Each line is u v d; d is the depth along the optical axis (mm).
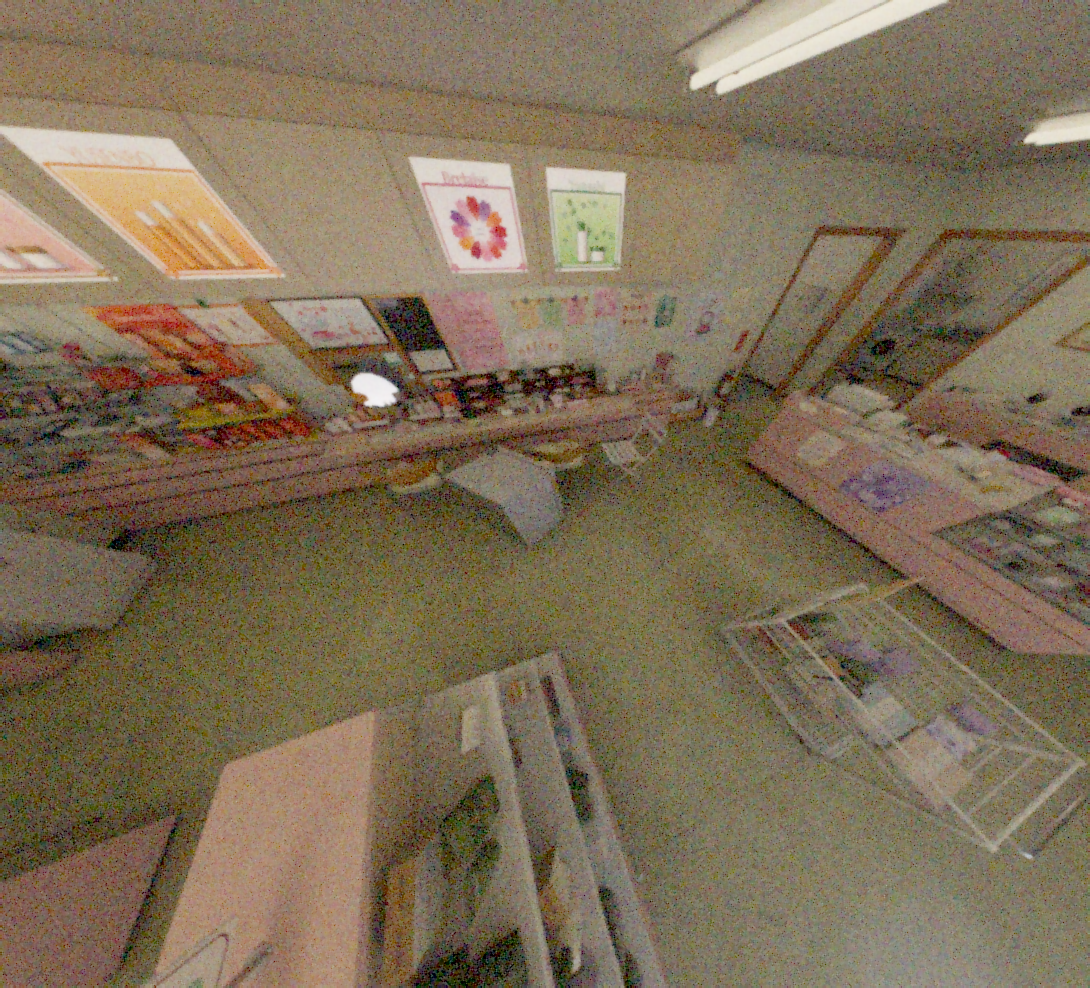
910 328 4235
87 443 1823
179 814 1161
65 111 906
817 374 3668
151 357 1576
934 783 781
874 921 1008
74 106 904
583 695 1477
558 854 753
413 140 1164
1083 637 1352
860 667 1093
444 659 1588
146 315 1416
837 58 823
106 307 1356
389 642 1647
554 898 644
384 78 998
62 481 1711
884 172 2007
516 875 573
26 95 880
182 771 1251
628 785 1242
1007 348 2304
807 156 1781
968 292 3968
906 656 1107
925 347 4216
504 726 754
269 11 686
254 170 1104
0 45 816
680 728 1386
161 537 2158
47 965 818
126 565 1805
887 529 1941
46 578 1507
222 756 1288
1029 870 1094
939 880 1074
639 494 2590
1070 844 1142
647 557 2099
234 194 1135
